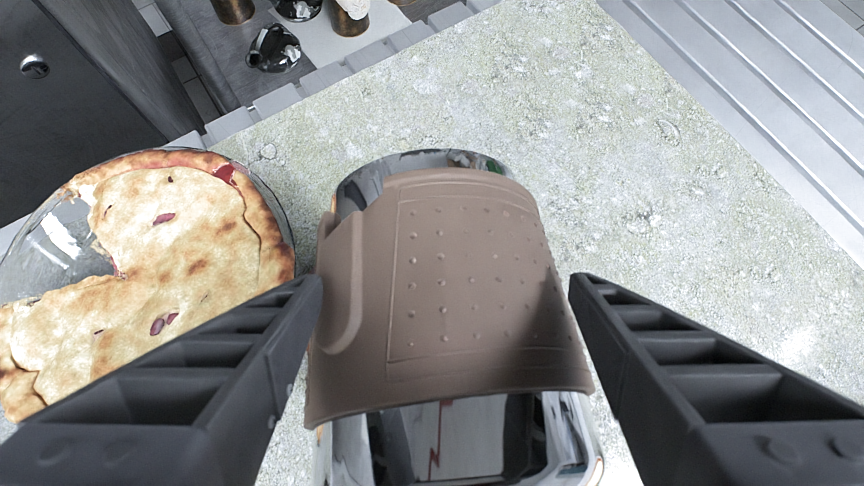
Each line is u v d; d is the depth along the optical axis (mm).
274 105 460
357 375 125
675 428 77
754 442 69
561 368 129
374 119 455
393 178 151
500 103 465
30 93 469
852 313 392
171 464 68
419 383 117
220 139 445
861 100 478
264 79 1134
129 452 68
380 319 129
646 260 407
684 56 499
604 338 109
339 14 1117
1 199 547
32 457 68
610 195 430
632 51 493
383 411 120
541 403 123
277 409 104
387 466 114
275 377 102
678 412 76
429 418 116
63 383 317
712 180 437
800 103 474
